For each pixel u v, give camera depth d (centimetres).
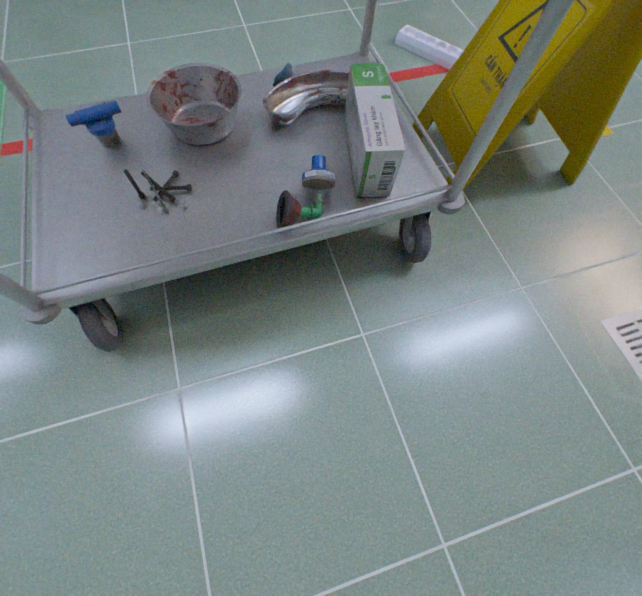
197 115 79.4
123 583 58.9
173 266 63.1
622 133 107.5
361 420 70.7
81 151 74.3
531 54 45.6
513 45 74.2
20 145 100.0
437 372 75.2
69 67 115.0
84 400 71.2
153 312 79.5
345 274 84.7
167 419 70.0
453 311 81.3
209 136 72.8
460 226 91.5
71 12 128.2
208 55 119.3
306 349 76.7
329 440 69.0
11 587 58.4
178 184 71.1
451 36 126.9
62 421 69.4
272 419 70.4
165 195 68.3
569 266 87.1
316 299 81.8
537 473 67.4
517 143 104.7
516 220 92.7
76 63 116.0
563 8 40.8
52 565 59.7
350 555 61.3
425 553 61.7
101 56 117.8
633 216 94.1
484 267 86.4
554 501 65.5
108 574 59.4
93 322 65.9
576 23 62.6
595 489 66.5
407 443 69.1
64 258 63.3
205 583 59.2
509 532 63.2
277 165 73.9
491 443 69.5
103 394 71.7
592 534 63.4
